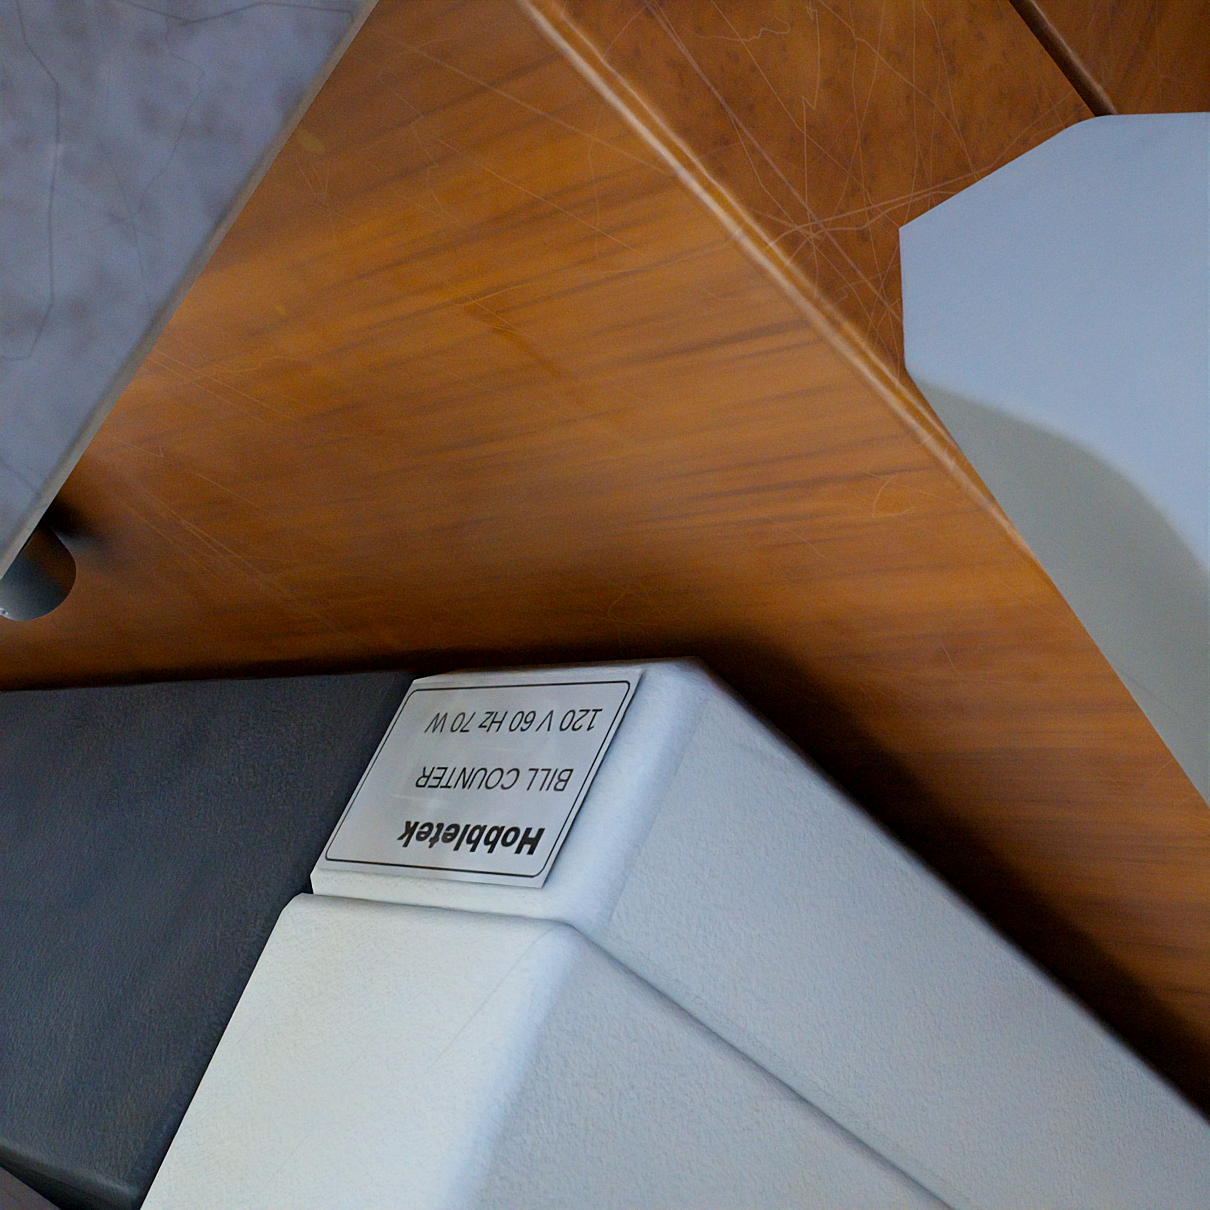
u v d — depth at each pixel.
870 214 0.184
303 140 0.192
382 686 0.285
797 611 0.233
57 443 0.130
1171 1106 0.290
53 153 0.131
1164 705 0.091
